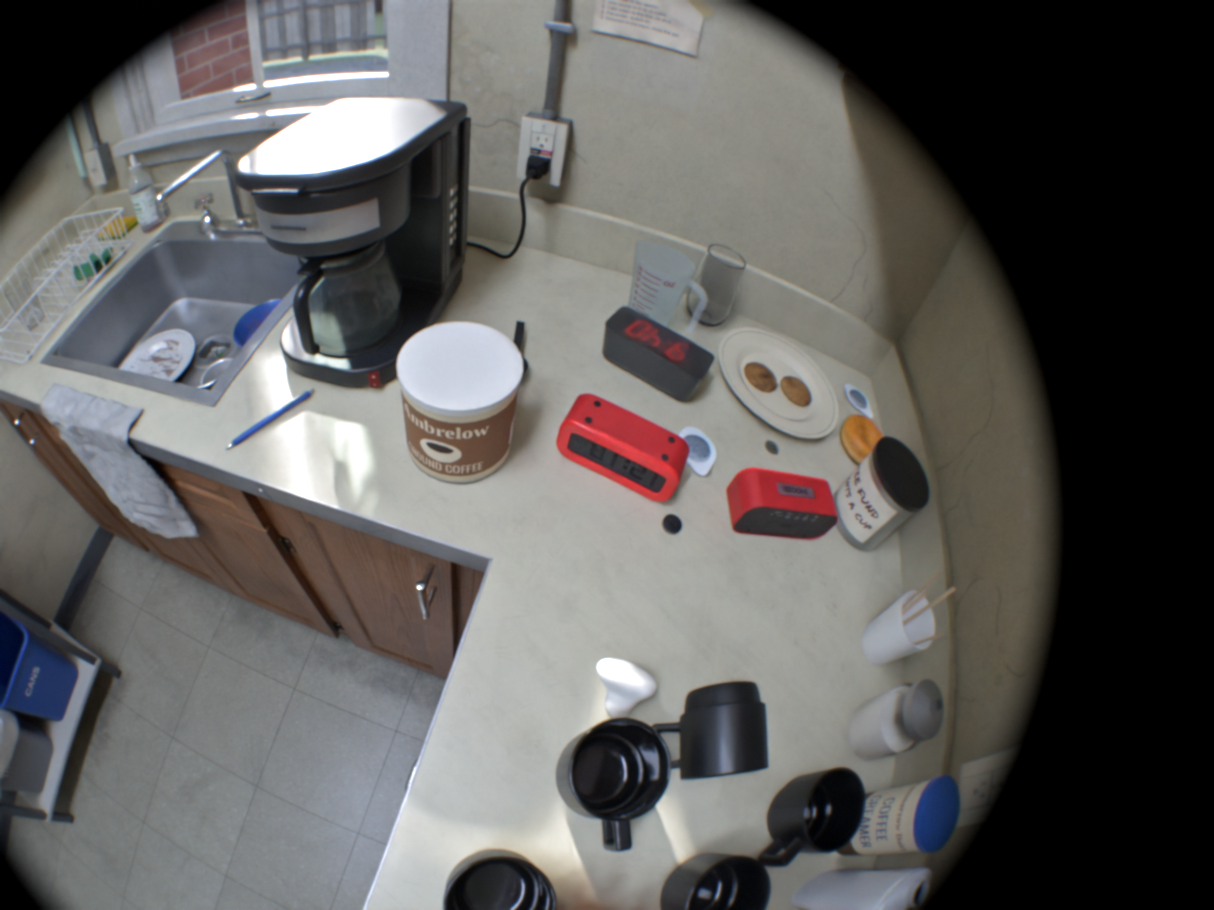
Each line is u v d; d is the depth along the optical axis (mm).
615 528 599
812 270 684
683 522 607
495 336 548
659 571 576
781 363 754
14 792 1036
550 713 501
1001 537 381
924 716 369
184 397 665
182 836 1122
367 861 1156
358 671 1402
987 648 367
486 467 601
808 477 567
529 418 667
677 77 500
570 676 519
